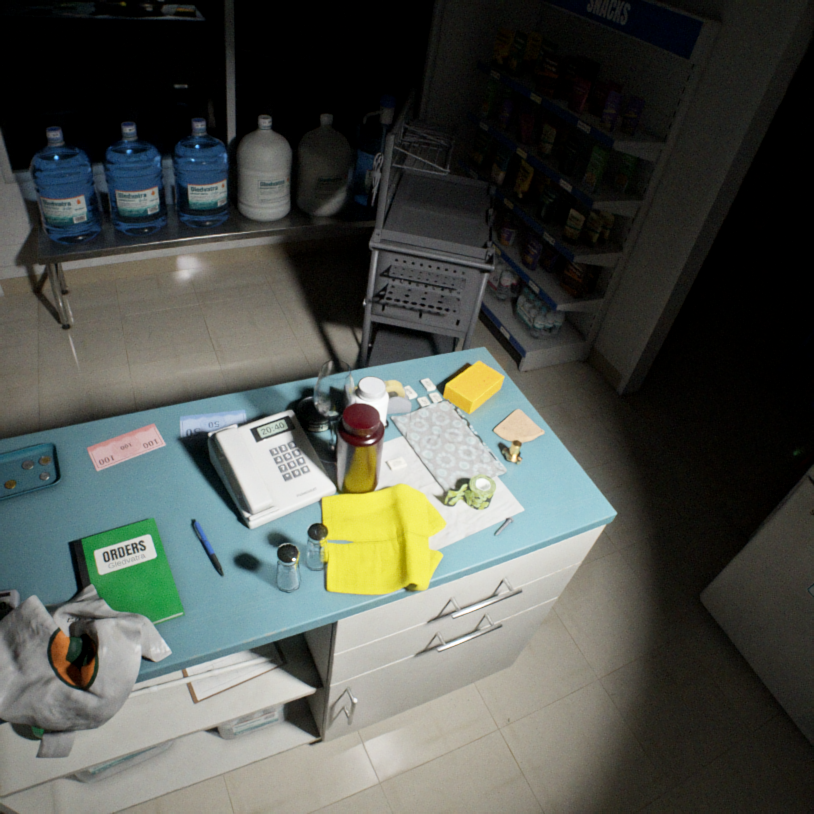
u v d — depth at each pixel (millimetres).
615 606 2158
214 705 1278
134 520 1098
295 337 3000
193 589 1020
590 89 2608
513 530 1220
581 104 2434
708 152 2272
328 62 2887
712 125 2223
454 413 1436
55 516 1073
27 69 2341
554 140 2885
